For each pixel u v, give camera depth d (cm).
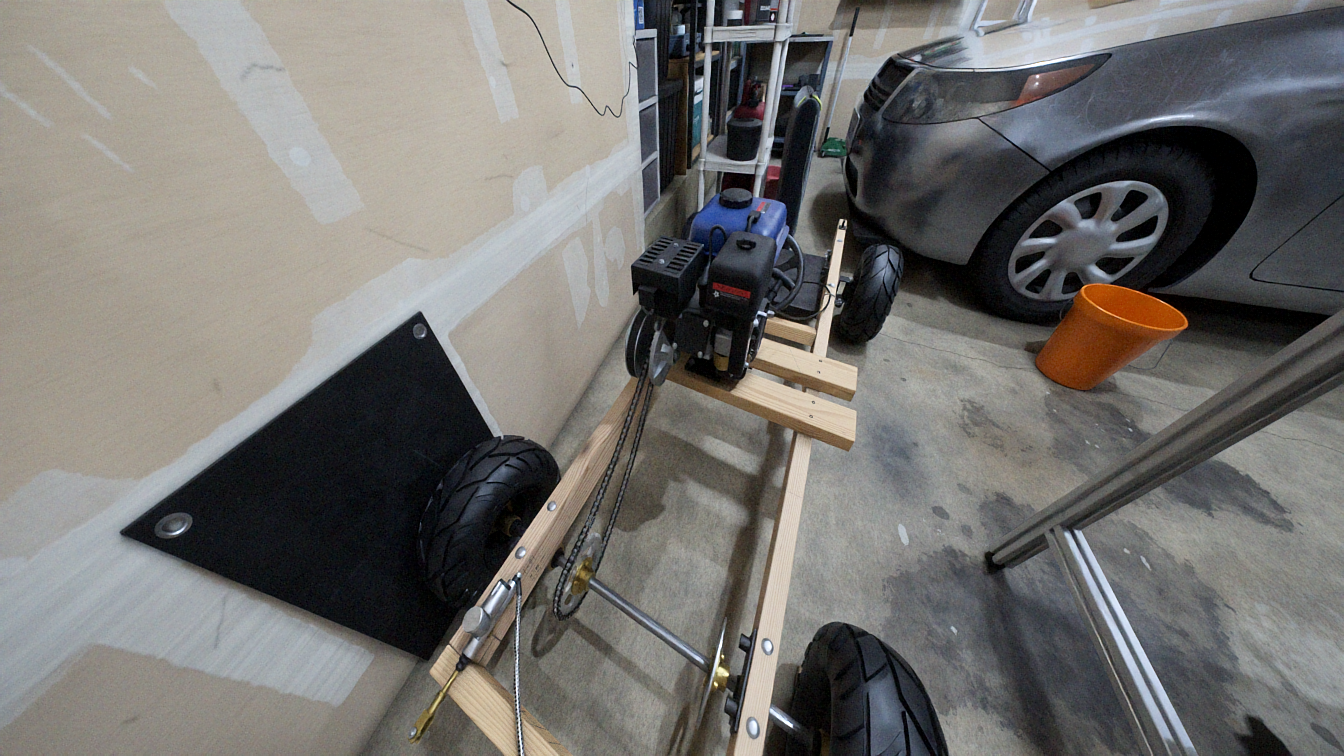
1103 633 58.7
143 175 32.3
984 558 86.9
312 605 52.1
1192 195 111.0
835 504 97.7
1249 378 47.4
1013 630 76.6
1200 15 103.2
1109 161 113.5
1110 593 61.5
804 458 73.8
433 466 68.7
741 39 125.1
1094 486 64.9
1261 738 64.3
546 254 92.9
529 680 73.1
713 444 112.8
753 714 46.8
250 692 47.7
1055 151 115.1
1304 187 100.9
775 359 89.8
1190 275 121.6
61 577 32.1
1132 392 122.8
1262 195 104.1
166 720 40.4
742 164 149.6
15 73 26.3
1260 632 75.1
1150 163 110.4
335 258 47.8
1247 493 96.4
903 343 144.7
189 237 35.5
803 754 57.7
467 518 62.7
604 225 121.4
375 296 53.7
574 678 73.2
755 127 142.7
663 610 81.2
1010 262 140.4
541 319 96.2
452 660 51.7
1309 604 78.3
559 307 103.7
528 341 92.4
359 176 48.8
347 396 51.9
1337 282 110.3
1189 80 99.2
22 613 30.6
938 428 114.6
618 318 149.4
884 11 285.5
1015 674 71.5
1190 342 140.0
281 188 41.4
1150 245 121.9
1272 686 69.2
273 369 43.8
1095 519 66.3
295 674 52.8
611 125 113.2
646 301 61.1
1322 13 88.8
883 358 138.8
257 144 38.9
